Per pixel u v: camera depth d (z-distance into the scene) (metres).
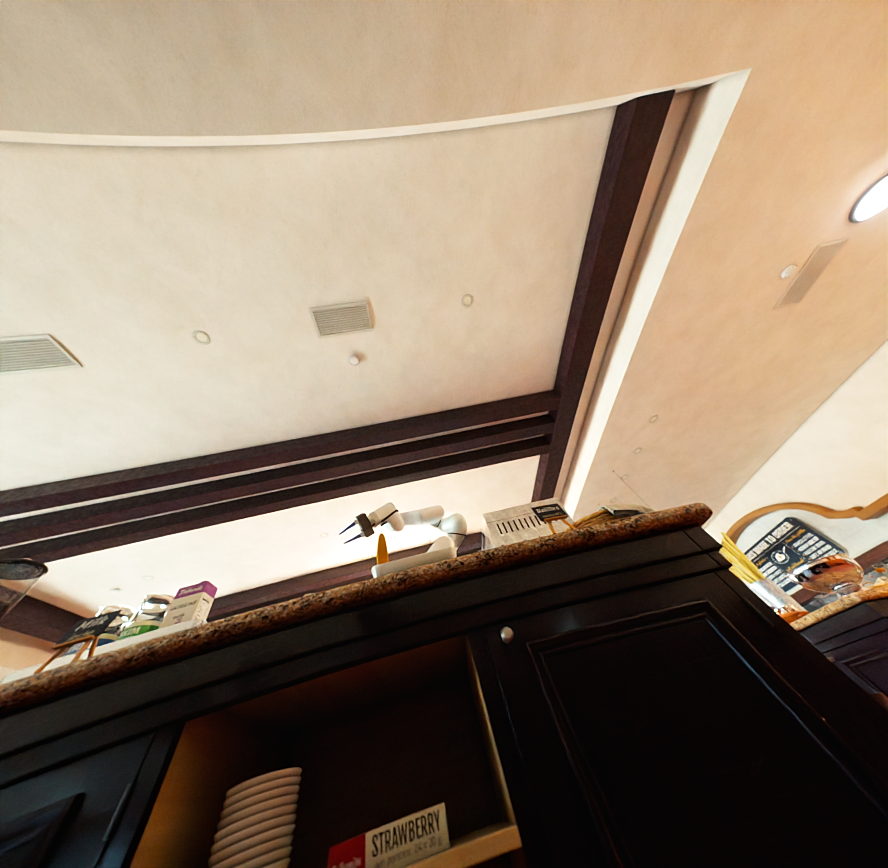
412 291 3.212
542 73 2.181
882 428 4.766
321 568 6.093
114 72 1.871
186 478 3.826
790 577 2.522
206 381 3.368
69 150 2.292
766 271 3.489
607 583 0.831
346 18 1.894
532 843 0.545
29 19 1.763
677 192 3.001
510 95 2.203
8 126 1.932
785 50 2.437
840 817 0.560
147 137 2.042
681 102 2.804
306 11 1.858
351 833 0.935
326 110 2.066
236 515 4.389
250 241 2.715
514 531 1.528
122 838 0.603
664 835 0.545
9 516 3.954
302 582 5.993
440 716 1.093
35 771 0.679
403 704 1.125
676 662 0.706
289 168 2.498
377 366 3.647
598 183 3.000
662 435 4.947
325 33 1.907
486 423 4.585
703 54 2.331
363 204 2.710
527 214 3.016
